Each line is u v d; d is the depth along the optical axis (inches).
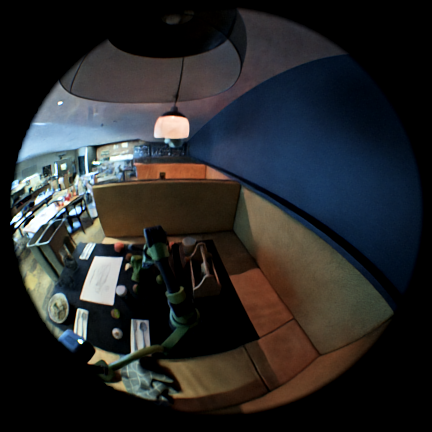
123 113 73.45
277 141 39.75
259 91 41.29
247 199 56.15
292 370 9.10
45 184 76.22
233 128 72.84
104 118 68.42
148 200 50.02
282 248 35.99
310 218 27.94
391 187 7.11
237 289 38.70
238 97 60.56
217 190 58.24
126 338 10.83
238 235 66.46
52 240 17.52
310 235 26.54
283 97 30.27
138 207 49.72
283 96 30.07
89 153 278.21
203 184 55.14
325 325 14.77
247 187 53.18
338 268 17.41
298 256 29.58
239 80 39.57
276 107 35.35
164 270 13.13
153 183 48.03
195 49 10.07
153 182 48.01
